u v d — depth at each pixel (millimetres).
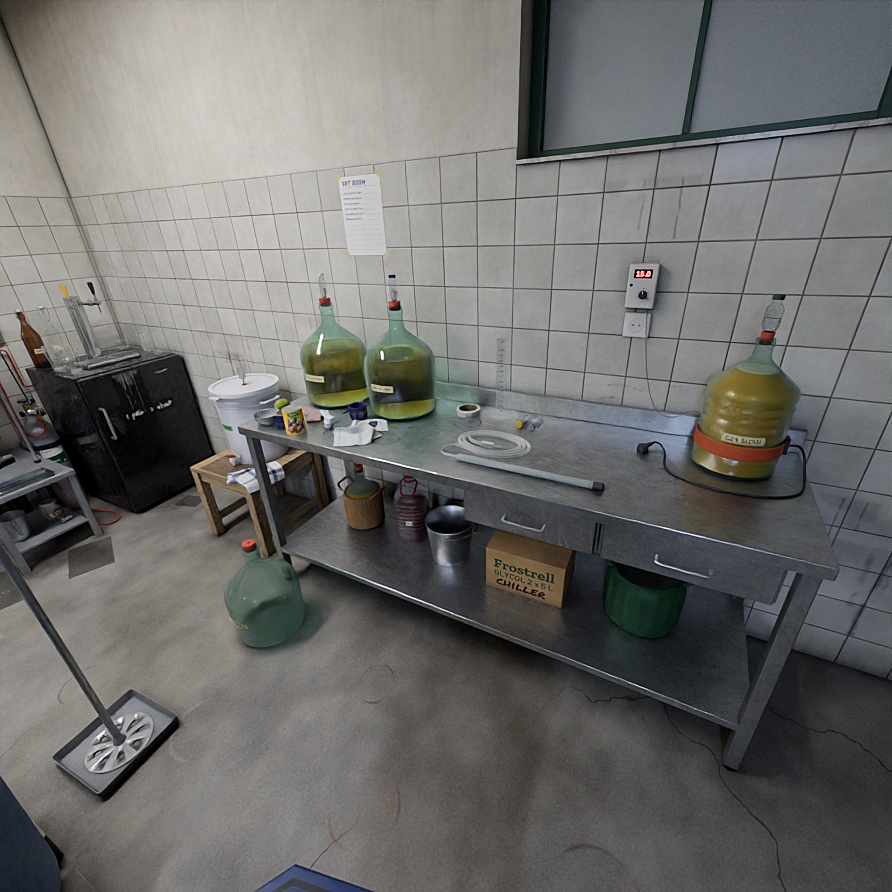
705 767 1425
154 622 2045
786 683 1665
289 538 2200
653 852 1244
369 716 1612
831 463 1458
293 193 1988
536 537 1377
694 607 1719
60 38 2253
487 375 1914
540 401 1818
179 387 2890
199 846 1298
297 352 2397
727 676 1462
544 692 1666
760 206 1276
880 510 1451
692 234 1375
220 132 2039
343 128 1759
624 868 1216
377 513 2215
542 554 1726
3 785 1013
